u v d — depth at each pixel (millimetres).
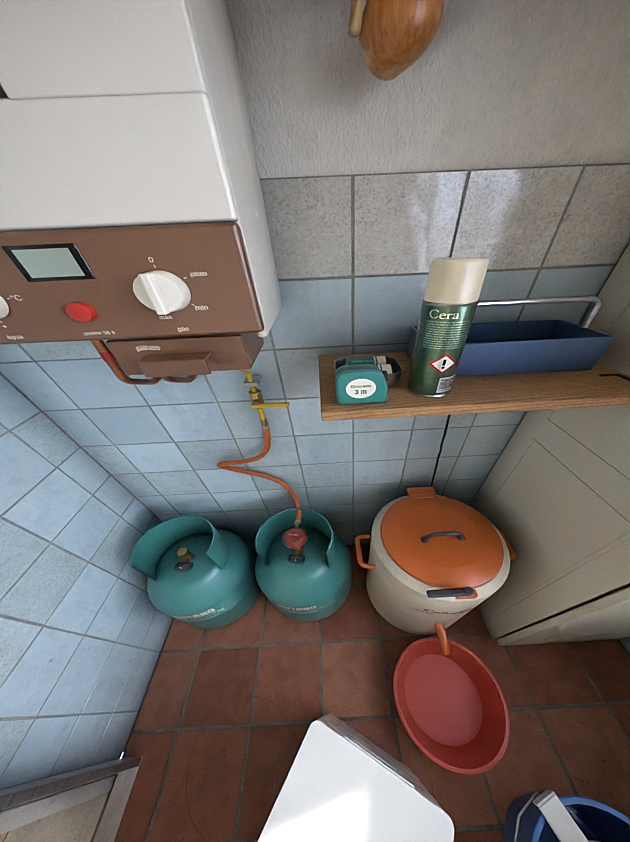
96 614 728
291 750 763
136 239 237
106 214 227
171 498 922
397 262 447
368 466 840
